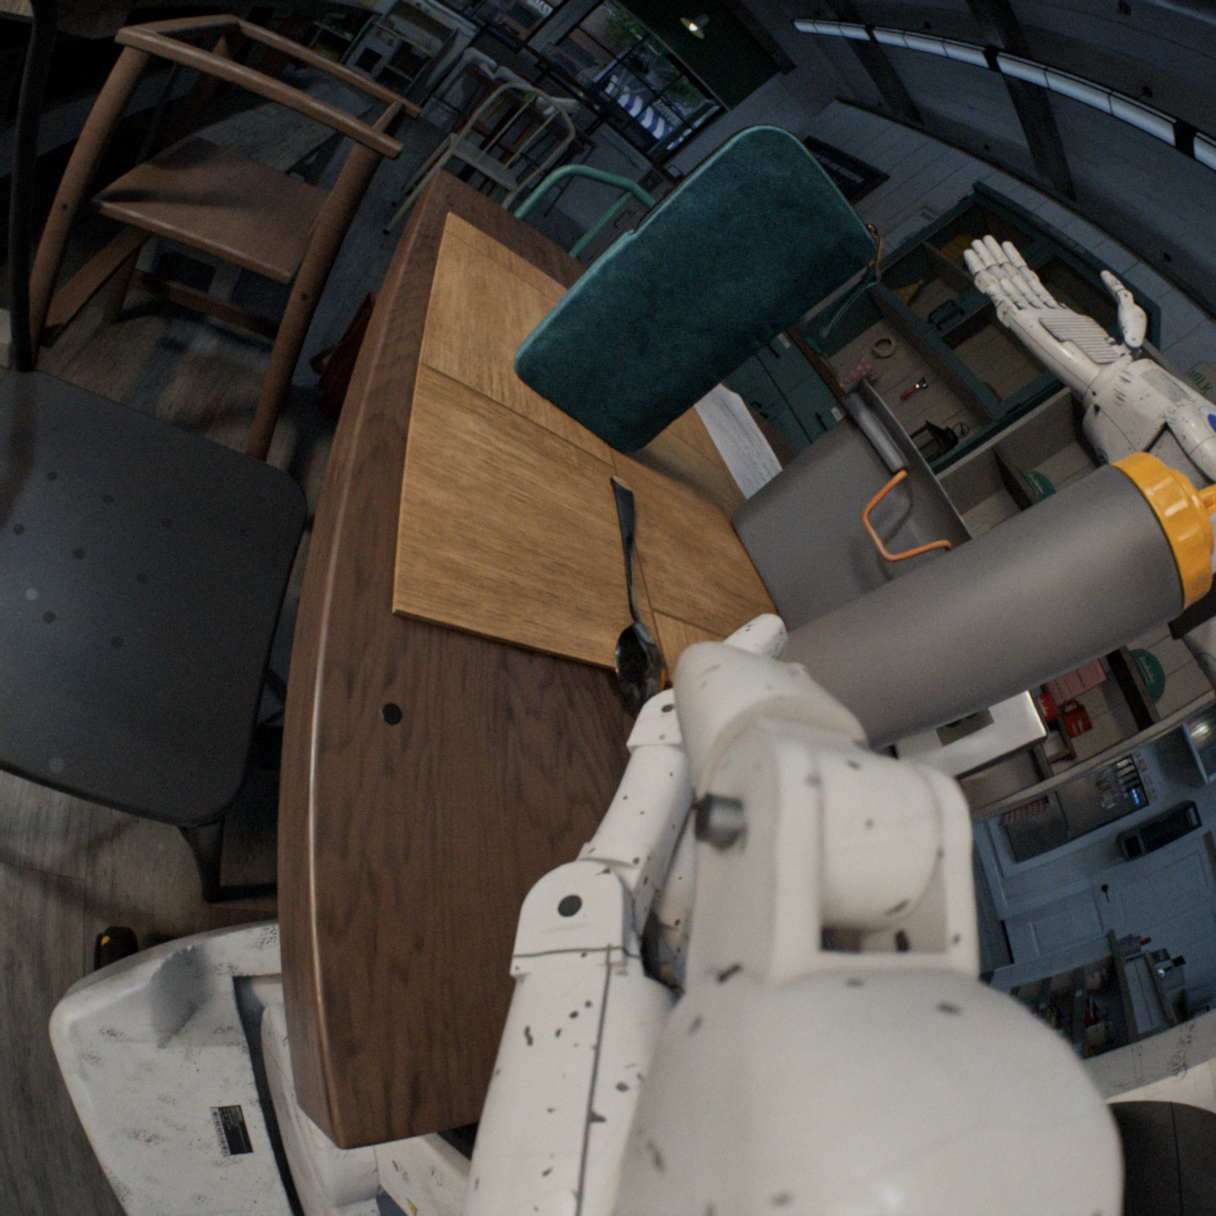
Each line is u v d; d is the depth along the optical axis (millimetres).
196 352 931
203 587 369
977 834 3667
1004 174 1728
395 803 125
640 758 94
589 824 165
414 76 2931
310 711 123
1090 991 1595
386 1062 87
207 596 368
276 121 800
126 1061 196
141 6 232
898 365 2054
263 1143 225
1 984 274
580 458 278
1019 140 1961
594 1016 51
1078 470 1412
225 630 369
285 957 106
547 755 168
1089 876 2850
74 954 375
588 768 178
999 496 1631
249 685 364
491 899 128
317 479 1048
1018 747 350
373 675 139
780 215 204
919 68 2179
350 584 147
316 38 2259
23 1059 240
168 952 287
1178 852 2392
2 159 365
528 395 274
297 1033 92
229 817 634
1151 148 1036
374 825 118
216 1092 229
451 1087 92
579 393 281
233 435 931
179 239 446
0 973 281
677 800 88
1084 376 268
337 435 210
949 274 1793
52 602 265
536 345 260
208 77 441
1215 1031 72
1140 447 236
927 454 1885
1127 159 1245
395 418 195
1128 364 244
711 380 278
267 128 760
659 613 255
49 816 436
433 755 140
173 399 848
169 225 427
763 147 180
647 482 323
